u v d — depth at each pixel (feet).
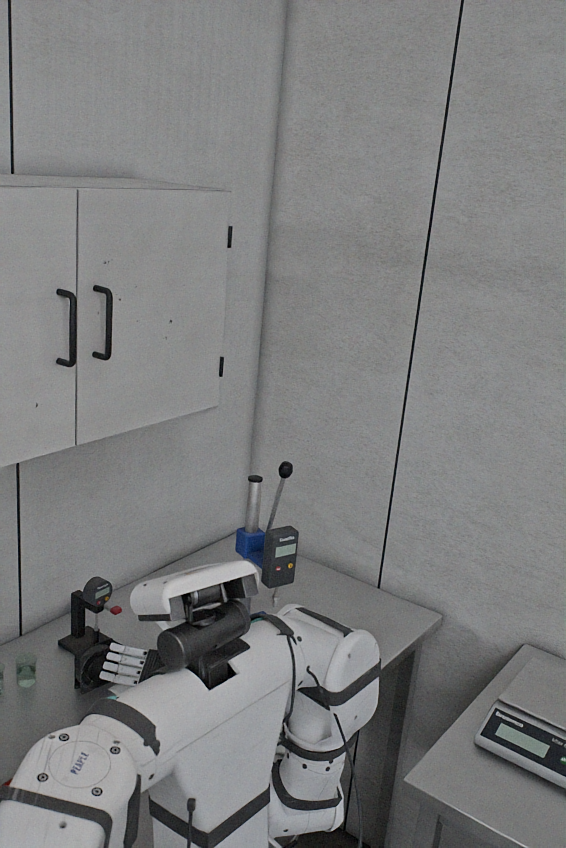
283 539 5.804
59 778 2.495
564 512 6.319
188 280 5.359
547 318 6.076
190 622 3.098
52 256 4.449
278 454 7.890
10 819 2.341
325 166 6.911
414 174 6.454
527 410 6.319
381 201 6.673
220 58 6.346
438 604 7.177
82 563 6.600
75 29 5.255
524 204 5.997
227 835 3.189
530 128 5.857
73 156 5.500
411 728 7.646
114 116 5.684
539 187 5.908
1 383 4.402
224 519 8.027
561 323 6.023
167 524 7.339
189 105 6.217
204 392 5.794
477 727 5.669
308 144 6.963
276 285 7.476
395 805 7.660
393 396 6.997
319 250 7.124
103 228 4.679
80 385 4.853
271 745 3.339
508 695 5.655
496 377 6.411
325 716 3.707
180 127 6.203
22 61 5.018
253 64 6.659
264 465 8.026
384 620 6.874
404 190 6.533
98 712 2.855
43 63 5.137
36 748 2.584
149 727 2.855
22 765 2.529
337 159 6.829
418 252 6.576
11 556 5.988
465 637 7.086
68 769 2.532
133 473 6.803
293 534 5.842
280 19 6.774
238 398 7.690
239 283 7.255
